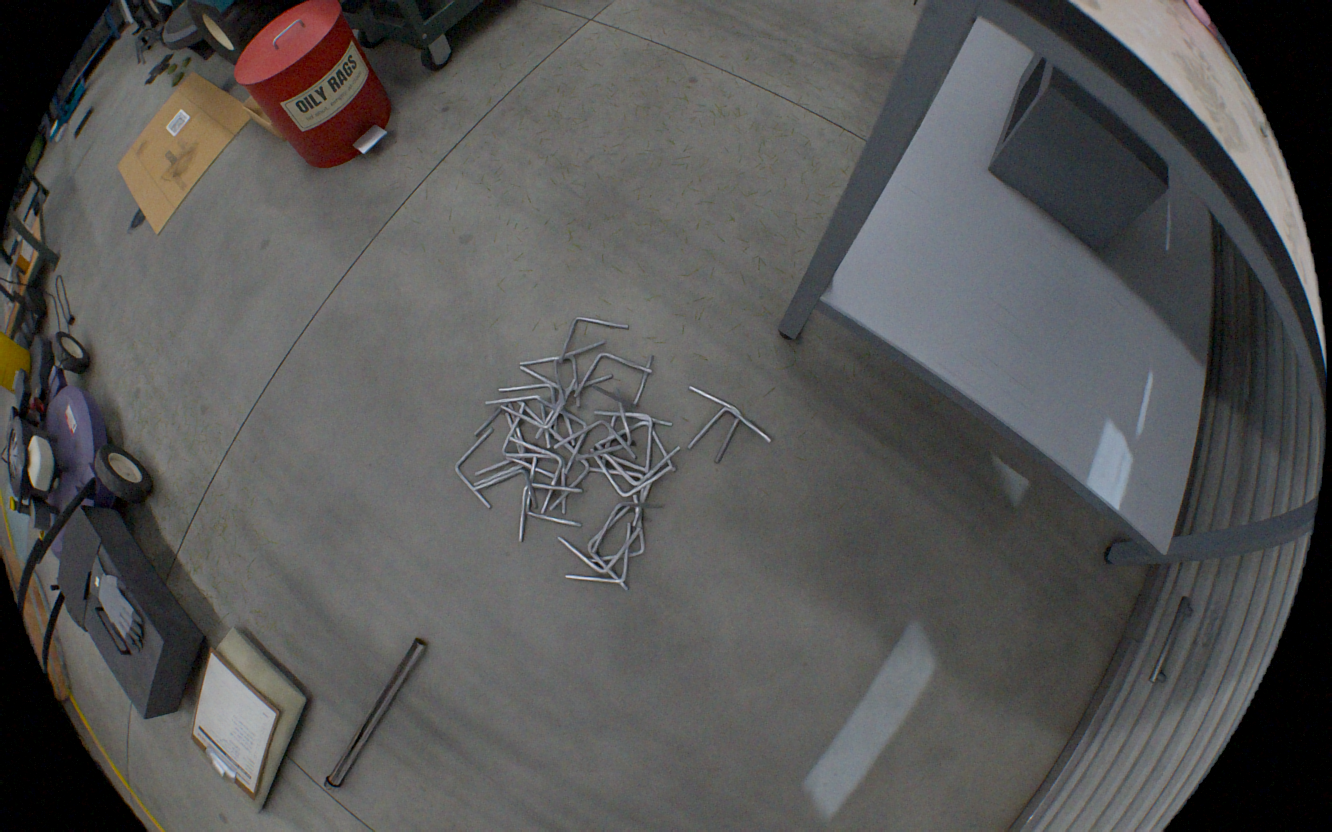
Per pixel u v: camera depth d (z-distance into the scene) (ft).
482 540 3.415
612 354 3.709
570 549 3.362
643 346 3.719
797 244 3.896
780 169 4.067
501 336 3.759
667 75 4.346
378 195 4.108
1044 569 3.253
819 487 3.460
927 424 3.545
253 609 3.276
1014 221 3.095
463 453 3.560
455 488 3.502
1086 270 3.007
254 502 3.483
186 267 4.045
